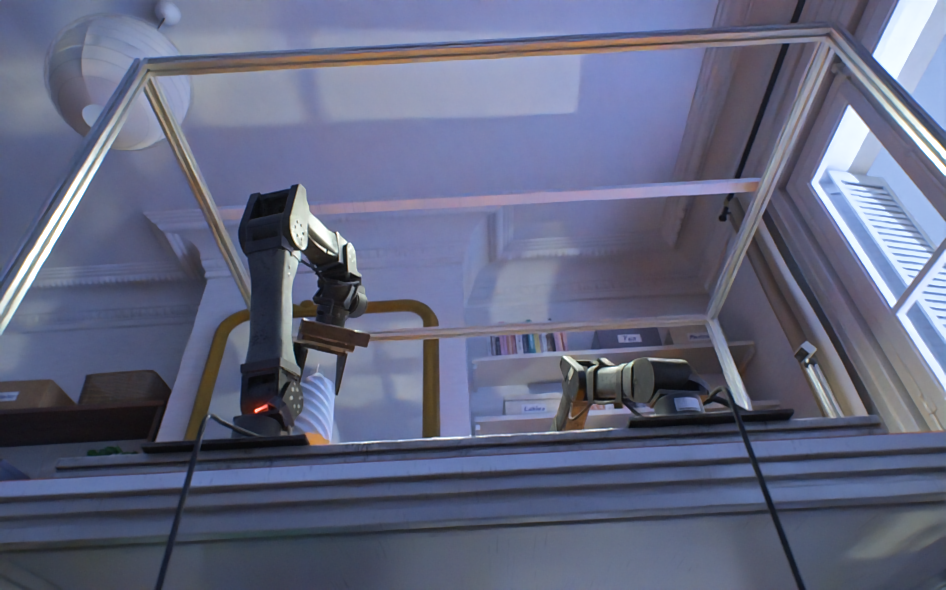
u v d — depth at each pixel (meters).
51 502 0.661
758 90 2.564
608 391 0.978
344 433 2.486
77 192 1.028
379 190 3.008
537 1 2.345
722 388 0.653
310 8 2.330
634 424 0.693
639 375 0.860
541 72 2.568
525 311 3.332
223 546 0.662
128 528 0.639
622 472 0.660
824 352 2.055
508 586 0.980
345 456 0.692
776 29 1.275
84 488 0.659
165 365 3.202
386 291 3.006
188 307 3.407
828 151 2.263
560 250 3.321
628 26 2.434
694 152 2.866
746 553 0.902
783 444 0.665
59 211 0.978
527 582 0.967
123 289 3.426
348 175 2.932
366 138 2.779
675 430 0.693
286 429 0.806
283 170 2.894
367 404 2.571
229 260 1.722
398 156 2.860
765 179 1.580
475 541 0.817
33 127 2.668
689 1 2.368
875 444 0.661
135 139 1.931
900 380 1.926
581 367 1.097
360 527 0.636
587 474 0.660
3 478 2.572
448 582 0.950
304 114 2.673
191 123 2.684
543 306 3.350
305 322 1.071
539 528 0.659
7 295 0.857
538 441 0.691
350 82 2.568
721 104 2.670
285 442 0.692
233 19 2.350
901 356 1.918
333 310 1.145
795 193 2.475
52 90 1.820
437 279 3.044
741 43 1.291
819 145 2.291
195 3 2.299
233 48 2.437
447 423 2.512
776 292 2.360
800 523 0.815
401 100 2.641
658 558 0.903
